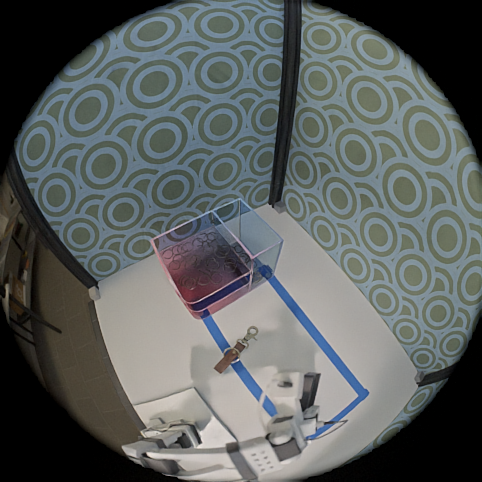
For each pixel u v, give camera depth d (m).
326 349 0.387
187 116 0.329
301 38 0.236
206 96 0.314
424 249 0.260
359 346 0.381
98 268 0.449
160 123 0.309
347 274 0.508
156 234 0.504
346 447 0.182
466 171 0.114
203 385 0.337
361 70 0.198
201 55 0.233
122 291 0.466
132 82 0.211
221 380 0.348
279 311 0.454
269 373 0.359
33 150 0.150
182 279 0.377
